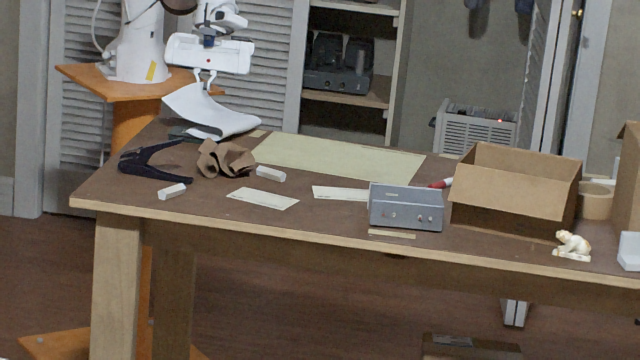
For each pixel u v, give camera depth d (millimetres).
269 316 4386
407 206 2666
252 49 3248
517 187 2643
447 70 5450
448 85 5466
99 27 4837
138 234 2729
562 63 4205
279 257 2738
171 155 2990
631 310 2663
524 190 2638
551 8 4162
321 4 4989
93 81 3636
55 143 4967
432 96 5488
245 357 4085
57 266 4603
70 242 4821
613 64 4548
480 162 2852
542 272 2585
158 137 3108
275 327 4310
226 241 2745
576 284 2664
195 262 3319
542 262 2588
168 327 3356
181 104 3133
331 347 4211
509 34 5373
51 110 4933
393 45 5452
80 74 3692
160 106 3735
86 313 4270
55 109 4930
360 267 2719
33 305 4287
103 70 3720
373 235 2637
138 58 3649
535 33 4513
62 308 4287
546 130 4274
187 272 3307
